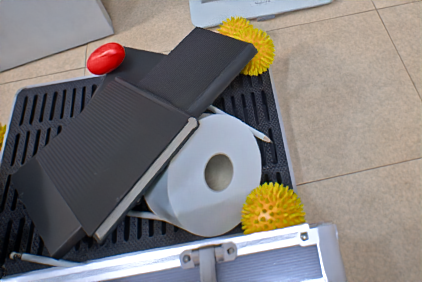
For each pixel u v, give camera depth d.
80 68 0.805
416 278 0.548
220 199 0.494
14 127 0.665
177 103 0.499
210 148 0.497
